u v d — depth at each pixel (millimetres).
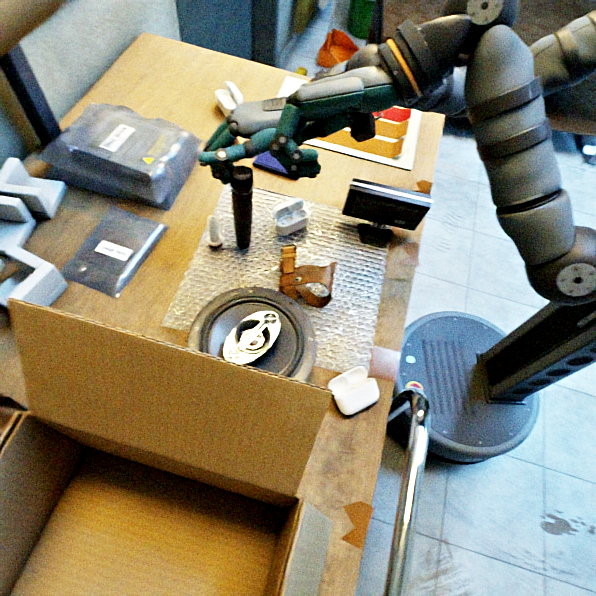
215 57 926
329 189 766
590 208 1936
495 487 1289
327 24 2480
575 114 2008
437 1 1840
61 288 606
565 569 1198
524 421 1173
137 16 934
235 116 518
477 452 1120
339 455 540
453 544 1201
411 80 376
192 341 536
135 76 868
